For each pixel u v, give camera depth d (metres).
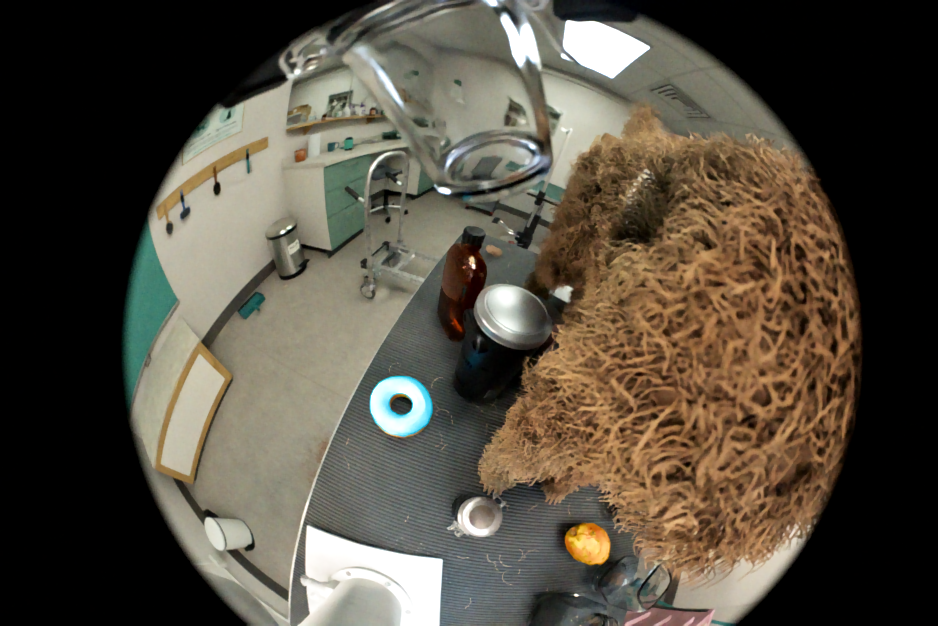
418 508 0.255
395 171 1.719
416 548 0.218
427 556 0.213
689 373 0.056
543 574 0.227
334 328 1.250
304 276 1.396
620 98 1.248
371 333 1.317
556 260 0.339
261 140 0.439
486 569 0.221
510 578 0.217
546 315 0.260
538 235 2.863
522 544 0.256
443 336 0.435
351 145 1.112
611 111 1.469
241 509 0.433
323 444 0.873
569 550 0.240
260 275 1.176
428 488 0.277
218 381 0.638
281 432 0.803
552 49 0.678
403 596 0.154
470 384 0.326
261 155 0.547
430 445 0.315
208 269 0.591
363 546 0.190
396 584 0.164
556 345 0.508
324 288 1.394
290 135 0.661
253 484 0.565
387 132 1.606
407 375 0.368
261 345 0.988
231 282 0.872
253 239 0.943
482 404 0.378
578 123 1.771
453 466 0.306
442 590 0.185
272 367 0.958
